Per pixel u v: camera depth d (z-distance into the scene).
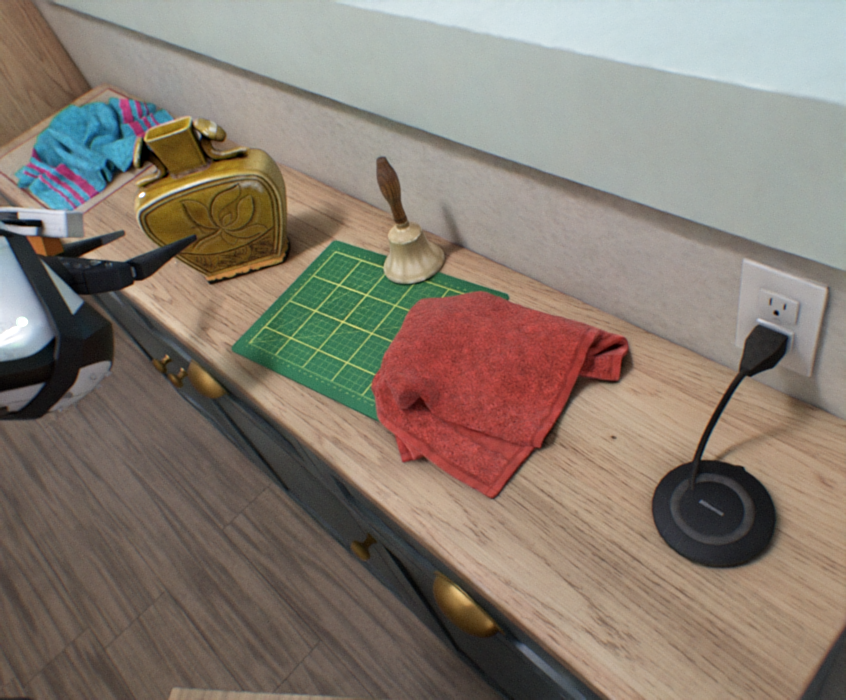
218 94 1.200
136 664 1.651
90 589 1.815
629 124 0.572
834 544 0.591
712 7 0.547
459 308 0.797
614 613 0.602
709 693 0.547
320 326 0.917
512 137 0.688
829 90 0.451
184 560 1.795
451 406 0.752
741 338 0.677
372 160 0.970
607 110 0.579
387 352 0.769
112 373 2.325
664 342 0.763
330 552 1.699
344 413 0.818
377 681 1.480
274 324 0.943
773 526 0.603
